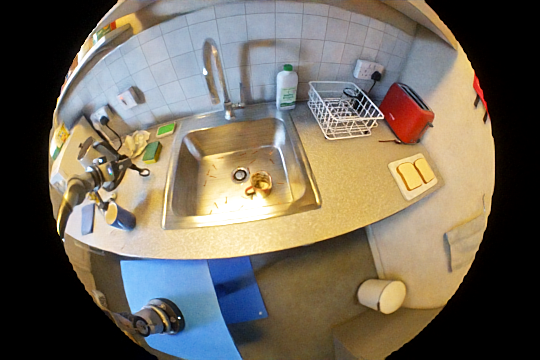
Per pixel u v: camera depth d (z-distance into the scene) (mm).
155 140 595
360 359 228
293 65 557
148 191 458
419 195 430
